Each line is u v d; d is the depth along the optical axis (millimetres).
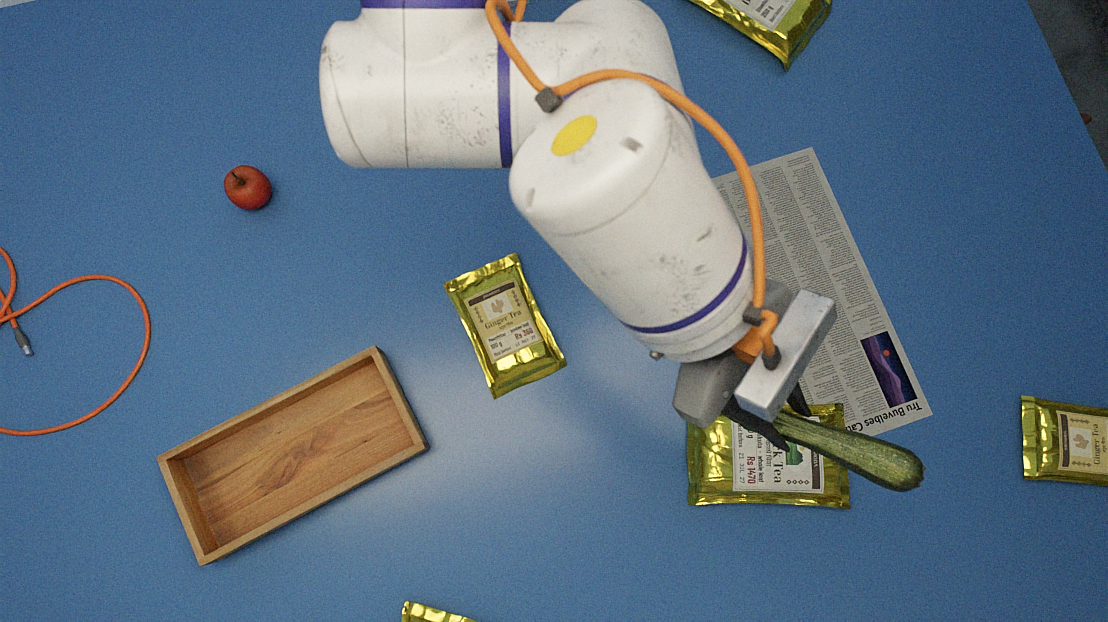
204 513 858
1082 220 964
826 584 857
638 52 420
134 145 976
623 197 334
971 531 872
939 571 862
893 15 1031
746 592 854
